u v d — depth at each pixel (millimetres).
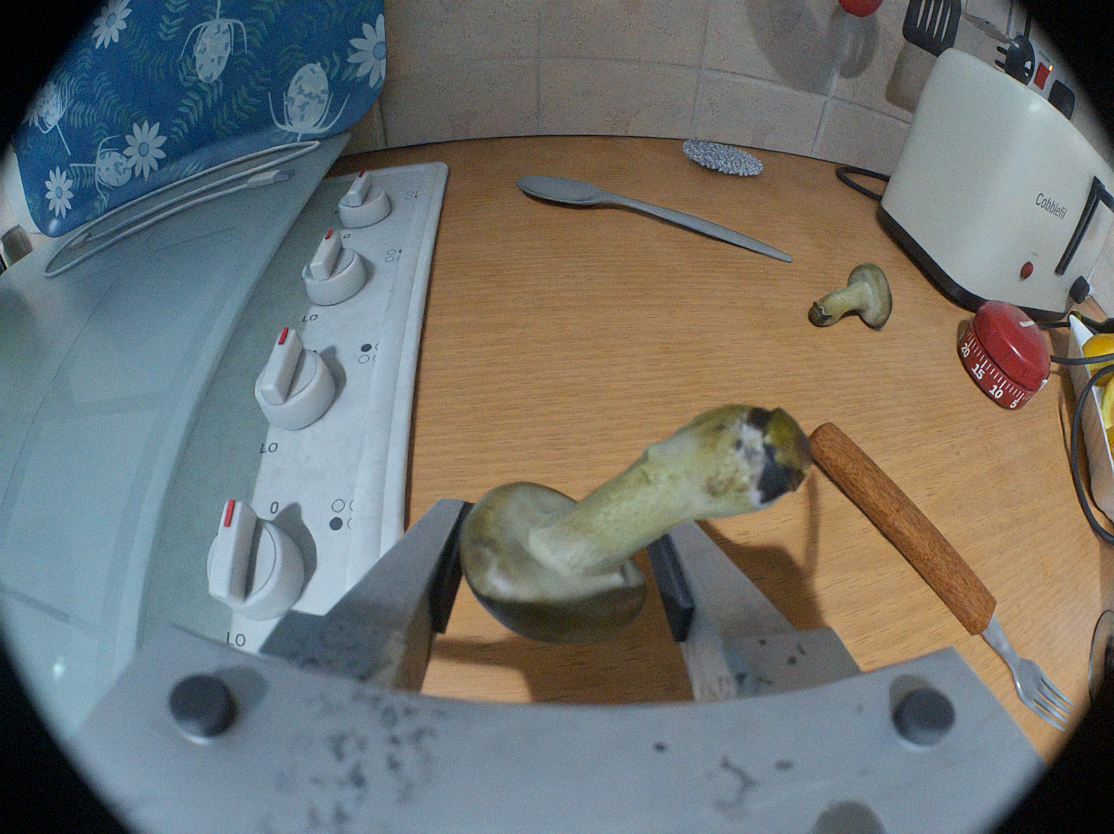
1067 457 178
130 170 268
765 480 58
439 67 326
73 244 229
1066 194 160
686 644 66
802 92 360
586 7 296
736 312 238
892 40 293
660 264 262
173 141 268
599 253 267
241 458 164
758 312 239
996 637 116
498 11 292
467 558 72
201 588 128
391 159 365
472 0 281
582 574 75
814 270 272
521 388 200
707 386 204
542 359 211
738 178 357
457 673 128
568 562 74
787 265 272
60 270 207
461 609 141
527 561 72
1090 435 170
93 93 195
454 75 335
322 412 178
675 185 335
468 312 231
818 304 227
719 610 59
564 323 227
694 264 264
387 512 154
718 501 62
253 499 153
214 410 179
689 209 310
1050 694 89
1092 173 140
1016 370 181
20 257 297
